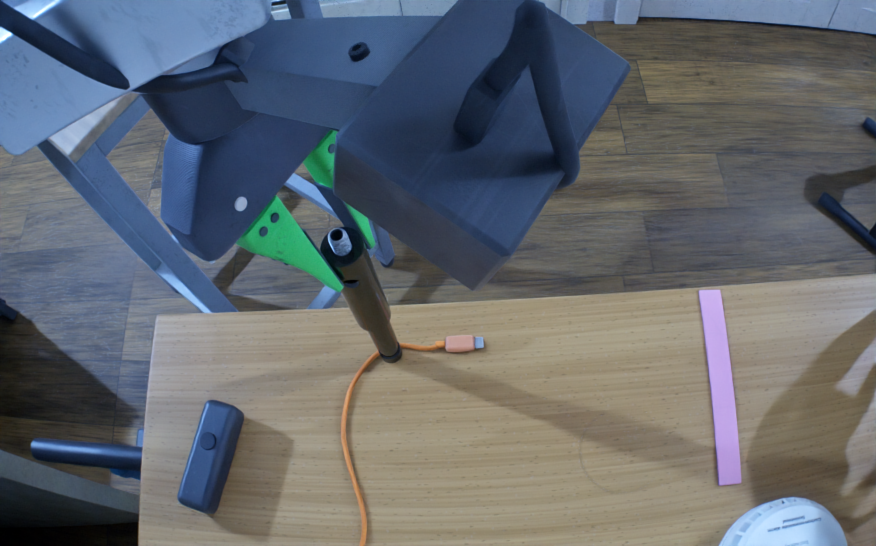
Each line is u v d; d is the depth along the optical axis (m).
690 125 1.514
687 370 0.454
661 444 0.432
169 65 0.156
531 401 0.454
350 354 0.479
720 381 0.445
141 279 1.439
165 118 0.219
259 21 0.152
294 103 0.187
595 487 0.424
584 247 1.392
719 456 0.422
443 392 0.462
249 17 0.151
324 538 0.421
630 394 0.450
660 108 1.542
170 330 0.498
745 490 0.410
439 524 0.421
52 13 0.133
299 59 0.175
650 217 1.412
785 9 1.592
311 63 0.171
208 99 0.209
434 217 0.143
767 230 1.376
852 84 1.553
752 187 1.427
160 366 0.485
